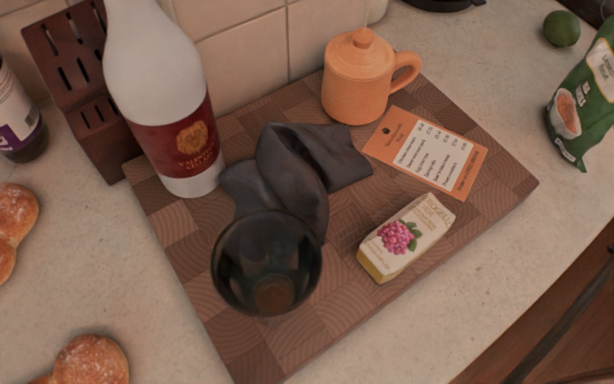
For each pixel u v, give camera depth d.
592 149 0.571
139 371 0.404
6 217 0.449
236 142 0.509
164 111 0.337
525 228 0.501
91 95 0.425
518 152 0.563
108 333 0.423
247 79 0.524
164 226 0.446
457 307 0.448
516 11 0.740
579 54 0.685
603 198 0.527
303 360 0.378
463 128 0.530
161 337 0.423
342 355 0.419
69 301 0.438
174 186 0.441
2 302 0.432
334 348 0.423
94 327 0.425
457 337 0.431
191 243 0.436
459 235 0.449
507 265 0.475
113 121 0.450
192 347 0.419
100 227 0.488
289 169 0.390
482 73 0.645
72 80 0.410
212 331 0.389
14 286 0.443
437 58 0.660
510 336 1.303
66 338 0.416
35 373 0.395
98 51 0.432
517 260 0.479
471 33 0.697
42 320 0.425
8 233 0.450
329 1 0.511
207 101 0.377
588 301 1.146
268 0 0.454
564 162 0.557
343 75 0.455
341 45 0.468
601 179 0.544
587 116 0.488
